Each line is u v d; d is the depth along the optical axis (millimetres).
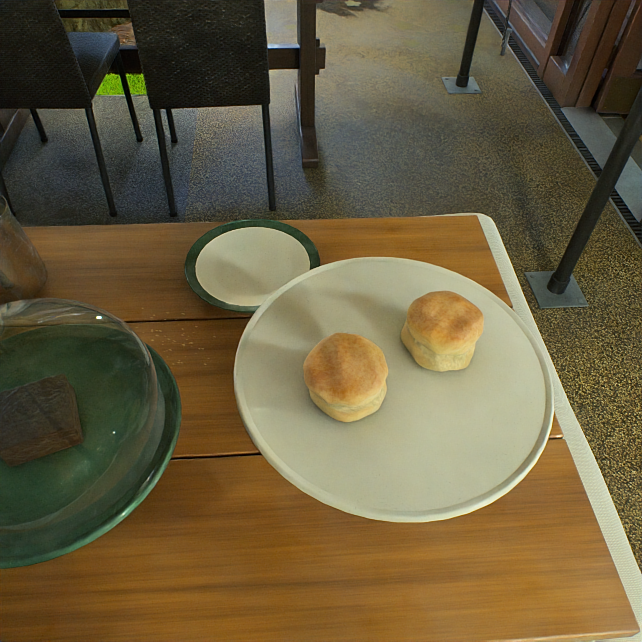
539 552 509
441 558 503
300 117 2461
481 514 530
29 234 769
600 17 2481
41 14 1653
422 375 497
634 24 2448
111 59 2099
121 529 513
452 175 2407
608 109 2738
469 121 2698
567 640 472
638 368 1761
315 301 552
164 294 703
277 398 478
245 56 1816
